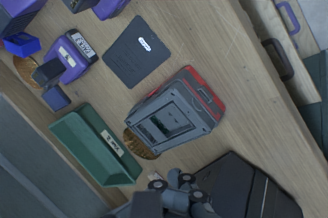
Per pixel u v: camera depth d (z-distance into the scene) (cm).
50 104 65.7
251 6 66.0
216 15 33.2
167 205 15.8
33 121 67.0
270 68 36.0
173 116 41.2
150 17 38.0
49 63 45.1
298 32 96.6
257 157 44.6
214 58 37.0
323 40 105.9
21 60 60.8
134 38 41.3
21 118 67.3
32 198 63.8
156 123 44.5
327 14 100.1
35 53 57.4
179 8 35.0
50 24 49.3
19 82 67.3
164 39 39.1
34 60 58.6
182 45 38.2
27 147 66.3
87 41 47.3
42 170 67.3
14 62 62.7
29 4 41.6
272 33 67.5
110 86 51.9
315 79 83.9
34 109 68.0
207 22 34.3
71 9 31.5
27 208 62.4
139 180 70.2
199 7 33.6
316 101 73.0
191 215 15.4
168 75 43.0
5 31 46.6
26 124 67.7
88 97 58.0
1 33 46.6
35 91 67.8
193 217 15.3
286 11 94.3
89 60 46.1
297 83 72.4
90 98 57.8
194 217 14.6
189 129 41.4
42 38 53.0
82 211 71.8
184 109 36.7
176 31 37.3
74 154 68.9
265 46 65.8
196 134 38.7
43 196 64.2
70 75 48.3
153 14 37.4
